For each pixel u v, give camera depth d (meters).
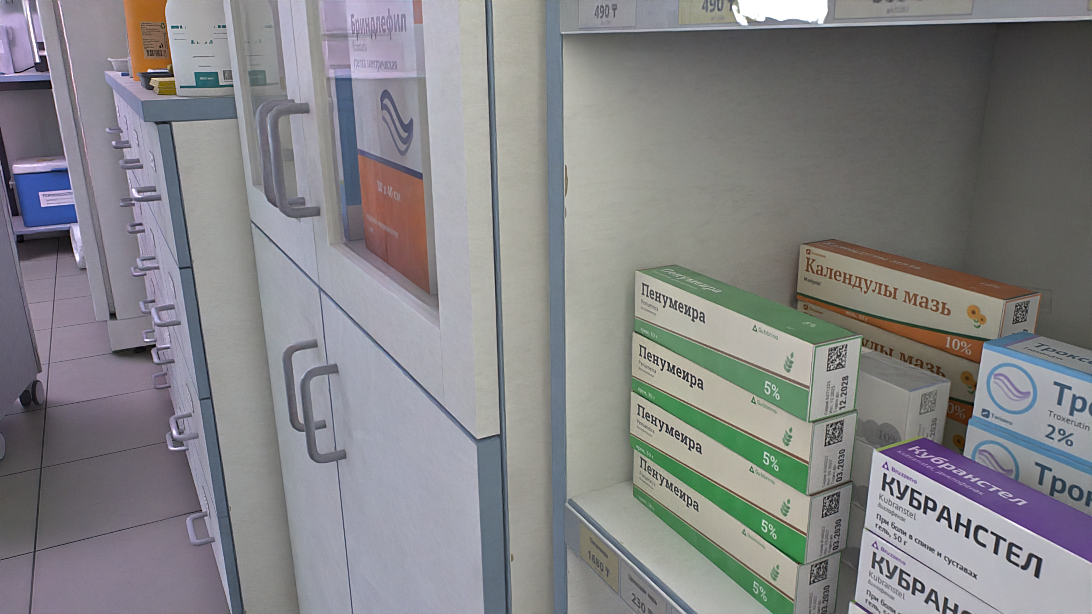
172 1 1.128
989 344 0.354
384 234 0.902
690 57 0.475
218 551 1.431
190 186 1.163
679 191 0.496
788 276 0.557
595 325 0.493
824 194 0.553
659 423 0.472
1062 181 0.566
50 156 4.402
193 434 1.408
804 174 0.540
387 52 0.797
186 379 1.462
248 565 1.353
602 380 0.506
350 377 0.797
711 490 0.440
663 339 0.459
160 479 1.974
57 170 4.042
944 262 0.630
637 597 0.451
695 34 0.472
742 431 0.409
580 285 0.481
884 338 0.481
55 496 1.907
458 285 0.507
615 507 0.506
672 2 0.346
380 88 0.834
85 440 2.175
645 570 0.447
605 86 0.454
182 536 1.743
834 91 0.533
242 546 1.340
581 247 0.474
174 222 1.167
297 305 0.977
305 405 0.834
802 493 0.380
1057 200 0.570
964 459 0.333
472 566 0.567
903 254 0.606
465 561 0.579
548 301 0.516
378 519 0.788
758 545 0.412
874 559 0.349
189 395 1.425
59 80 2.458
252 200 1.146
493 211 0.486
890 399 0.404
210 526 1.529
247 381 1.273
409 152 0.784
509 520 0.547
